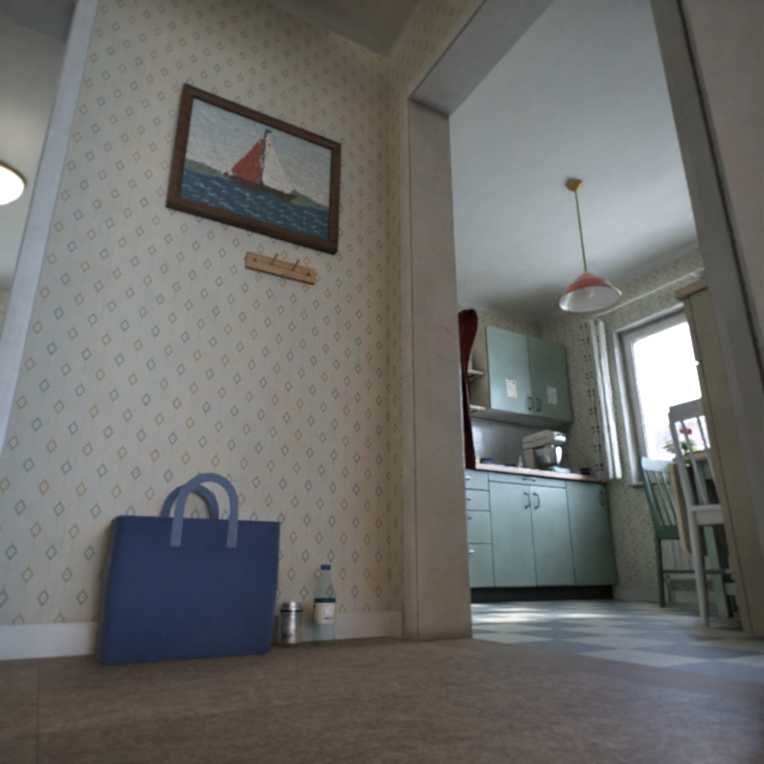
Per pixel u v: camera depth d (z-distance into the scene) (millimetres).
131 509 1601
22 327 1580
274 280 2032
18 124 3103
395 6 2452
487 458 4574
